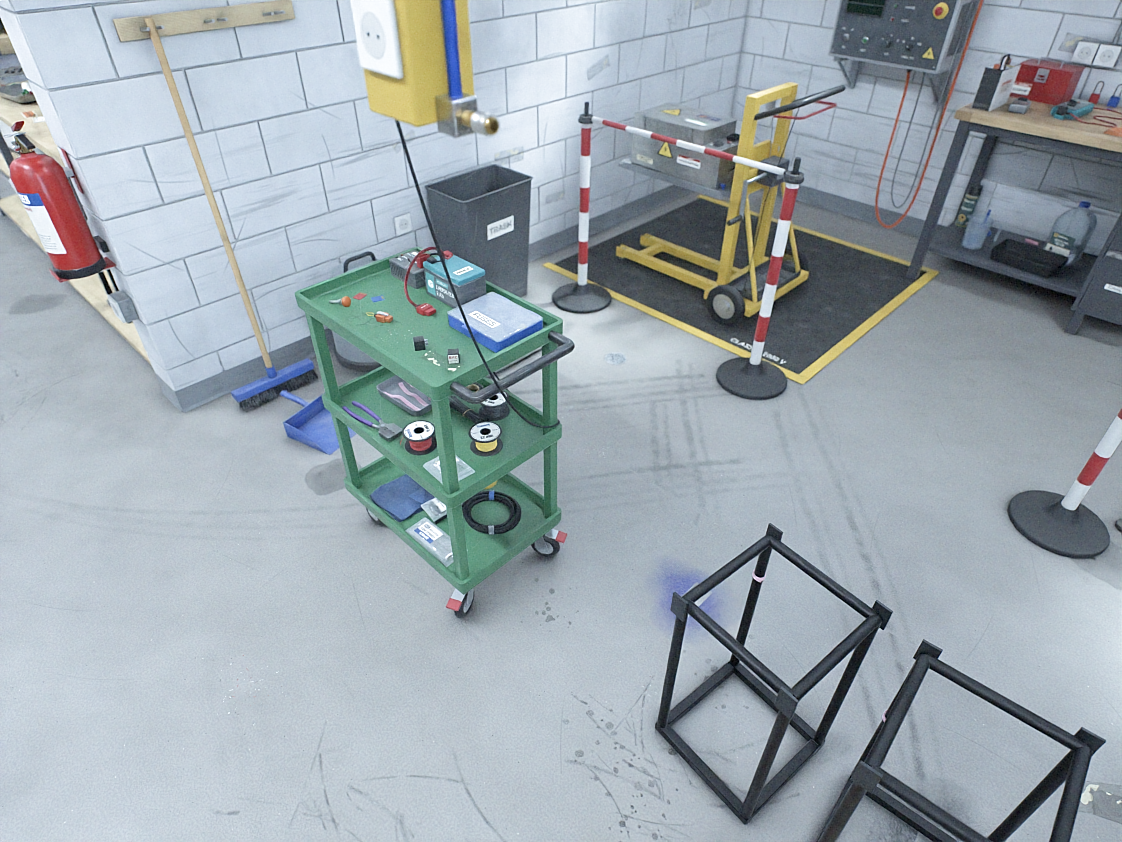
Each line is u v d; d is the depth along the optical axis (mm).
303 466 2559
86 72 2103
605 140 3893
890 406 2866
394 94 888
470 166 3298
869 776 1178
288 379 2884
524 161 3529
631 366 3080
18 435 2685
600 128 3826
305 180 2746
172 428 2724
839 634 2017
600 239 4113
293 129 2624
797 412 2830
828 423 2776
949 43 3412
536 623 2039
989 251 3605
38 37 1990
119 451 2617
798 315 3430
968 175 3858
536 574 2179
